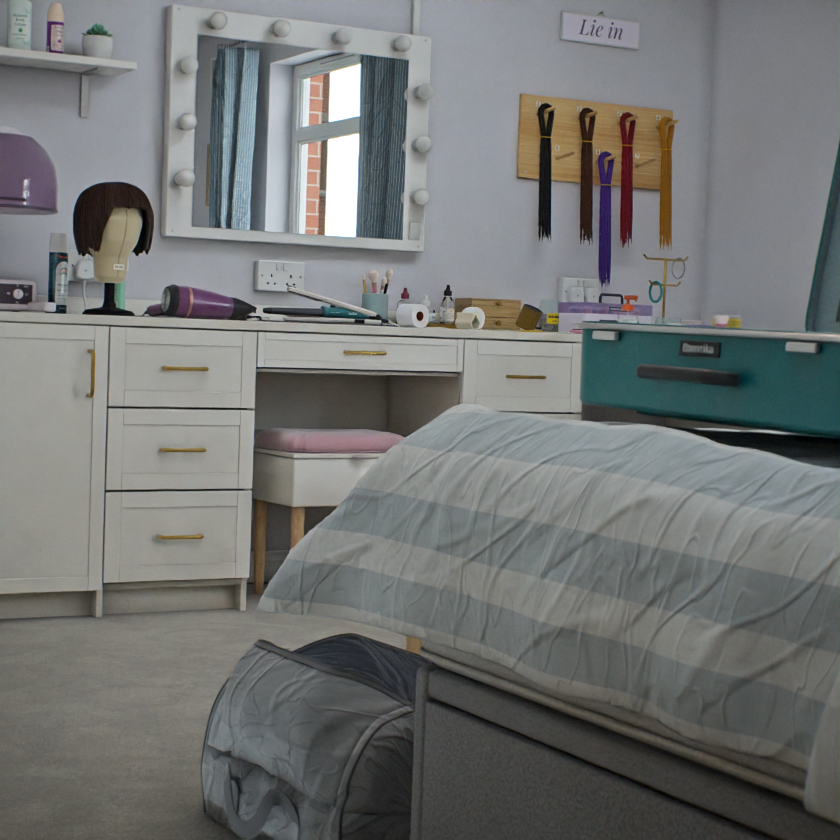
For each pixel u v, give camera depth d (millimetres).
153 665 3839
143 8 4886
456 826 2090
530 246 5532
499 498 1916
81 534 4393
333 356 4697
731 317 5389
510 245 5496
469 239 5425
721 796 1656
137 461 4452
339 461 4752
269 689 2471
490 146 5442
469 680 2098
